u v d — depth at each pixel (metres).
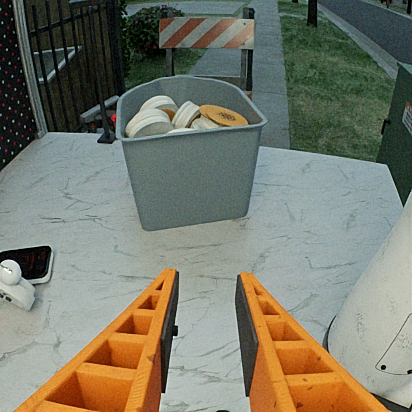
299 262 0.717
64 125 2.220
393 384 0.260
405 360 0.236
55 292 0.653
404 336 0.227
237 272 0.700
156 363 0.063
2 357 0.522
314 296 0.646
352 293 0.296
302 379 0.055
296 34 6.331
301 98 3.392
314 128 2.840
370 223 0.807
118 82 2.503
